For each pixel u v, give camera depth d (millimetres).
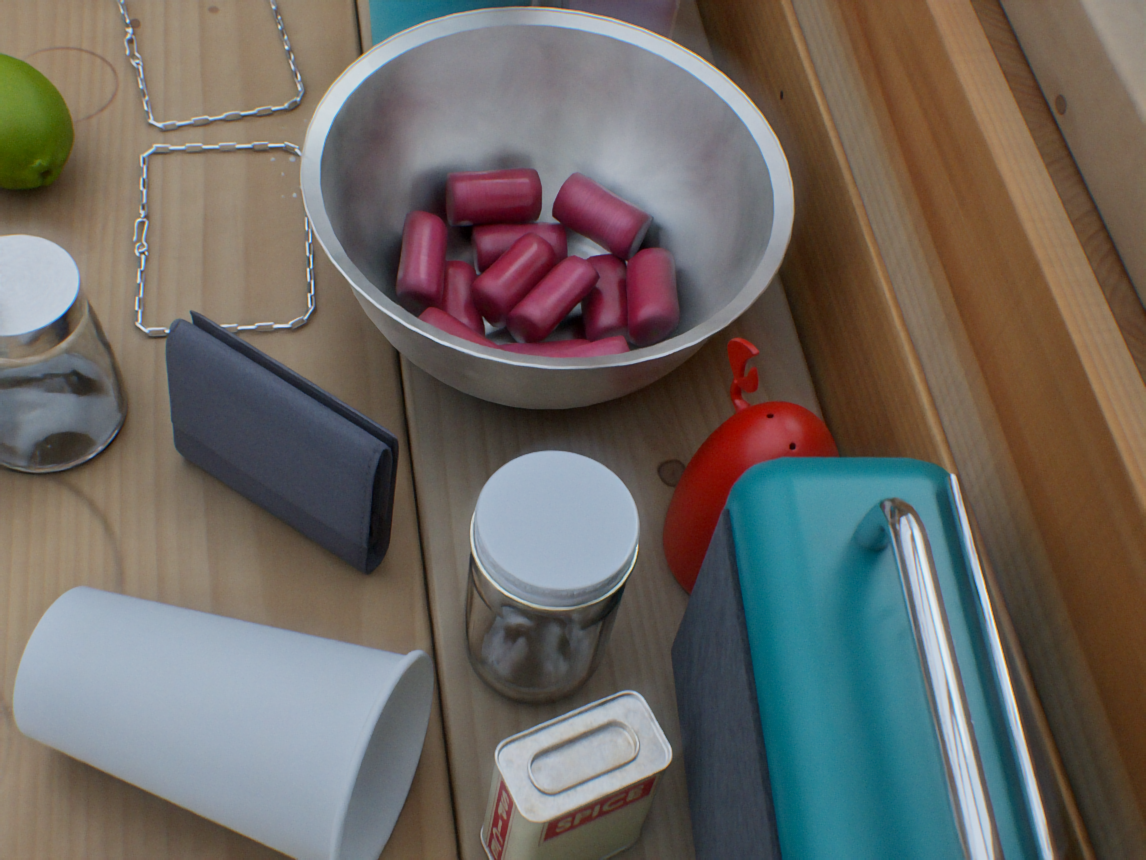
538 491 561
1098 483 499
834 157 708
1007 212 548
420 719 600
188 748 538
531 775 529
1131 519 480
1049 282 523
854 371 703
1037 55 573
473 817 600
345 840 582
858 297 691
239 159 787
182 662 547
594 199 740
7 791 587
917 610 456
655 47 718
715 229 722
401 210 734
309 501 630
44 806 585
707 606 551
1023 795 464
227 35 838
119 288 731
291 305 736
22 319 603
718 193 721
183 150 786
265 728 531
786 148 774
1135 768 488
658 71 722
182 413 643
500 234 745
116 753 550
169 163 780
